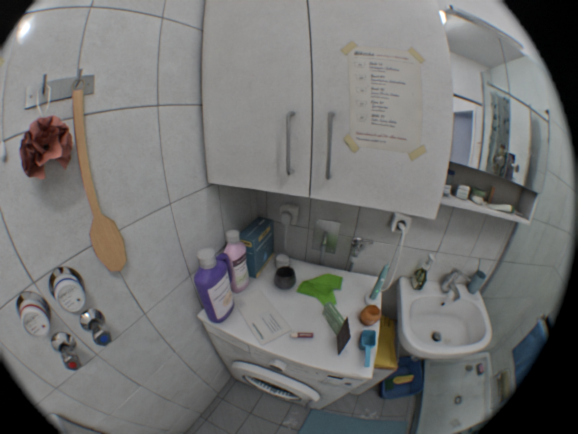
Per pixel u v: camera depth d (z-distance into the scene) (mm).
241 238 705
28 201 137
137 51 261
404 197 333
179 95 410
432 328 502
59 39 90
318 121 361
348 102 319
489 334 245
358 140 339
